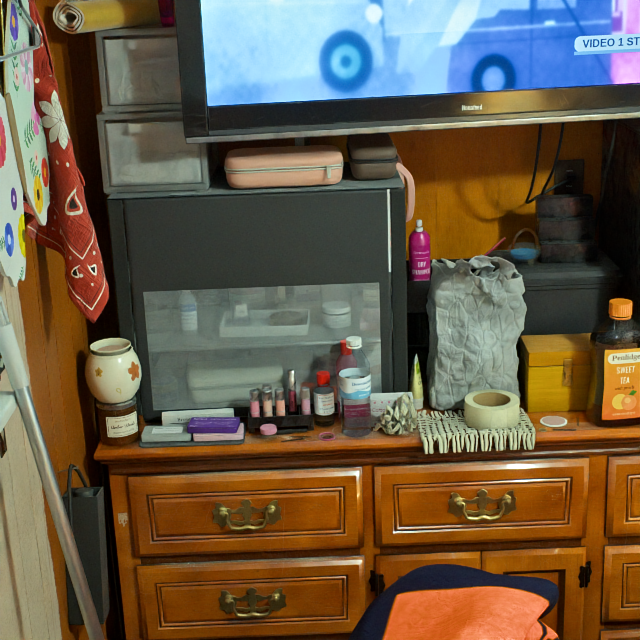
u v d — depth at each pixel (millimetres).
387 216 2631
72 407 2270
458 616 1670
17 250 1734
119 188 2385
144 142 2677
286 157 2300
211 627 2460
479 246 2772
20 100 1792
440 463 2365
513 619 1648
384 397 2377
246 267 2383
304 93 2200
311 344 2397
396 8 2175
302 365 2649
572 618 2471
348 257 2403
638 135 2351
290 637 2493
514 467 2360
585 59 2256
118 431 2321
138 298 2648
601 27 2241
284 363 2644
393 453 2351
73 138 2385
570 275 2477
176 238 2383
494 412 2313
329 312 2446
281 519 2381
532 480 2370
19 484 1847
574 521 2399
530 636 1685
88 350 2453
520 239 2769
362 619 1783
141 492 2357
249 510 2372
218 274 2349
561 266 2517
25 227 1953
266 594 2438
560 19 2225
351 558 2426
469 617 1644
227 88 2176
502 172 2717
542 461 2365
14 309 1860
